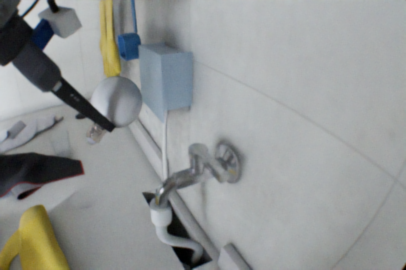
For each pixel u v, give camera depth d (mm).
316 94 160
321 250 172
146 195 538
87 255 375
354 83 125
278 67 191
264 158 238
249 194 275
